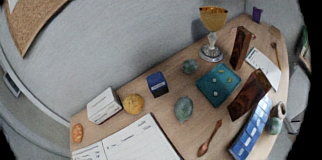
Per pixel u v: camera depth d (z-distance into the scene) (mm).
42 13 107
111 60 316
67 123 343
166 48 395
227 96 209
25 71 128
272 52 196
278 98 91
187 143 180
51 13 127
